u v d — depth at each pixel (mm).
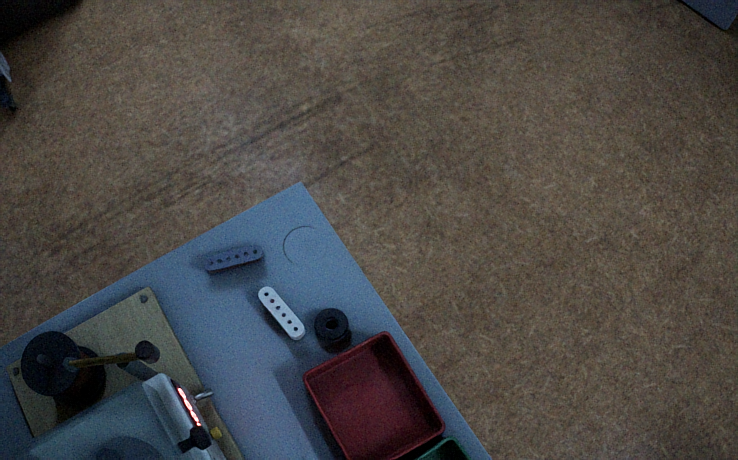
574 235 1667
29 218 1677
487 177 1740
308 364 662
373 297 695
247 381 653
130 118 1820
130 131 1800
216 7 2013
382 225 1675
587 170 1755
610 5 2047
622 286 1604
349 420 633
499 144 1787
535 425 1451
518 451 1424
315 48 1934
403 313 1572
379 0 2026
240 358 664
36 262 1620
